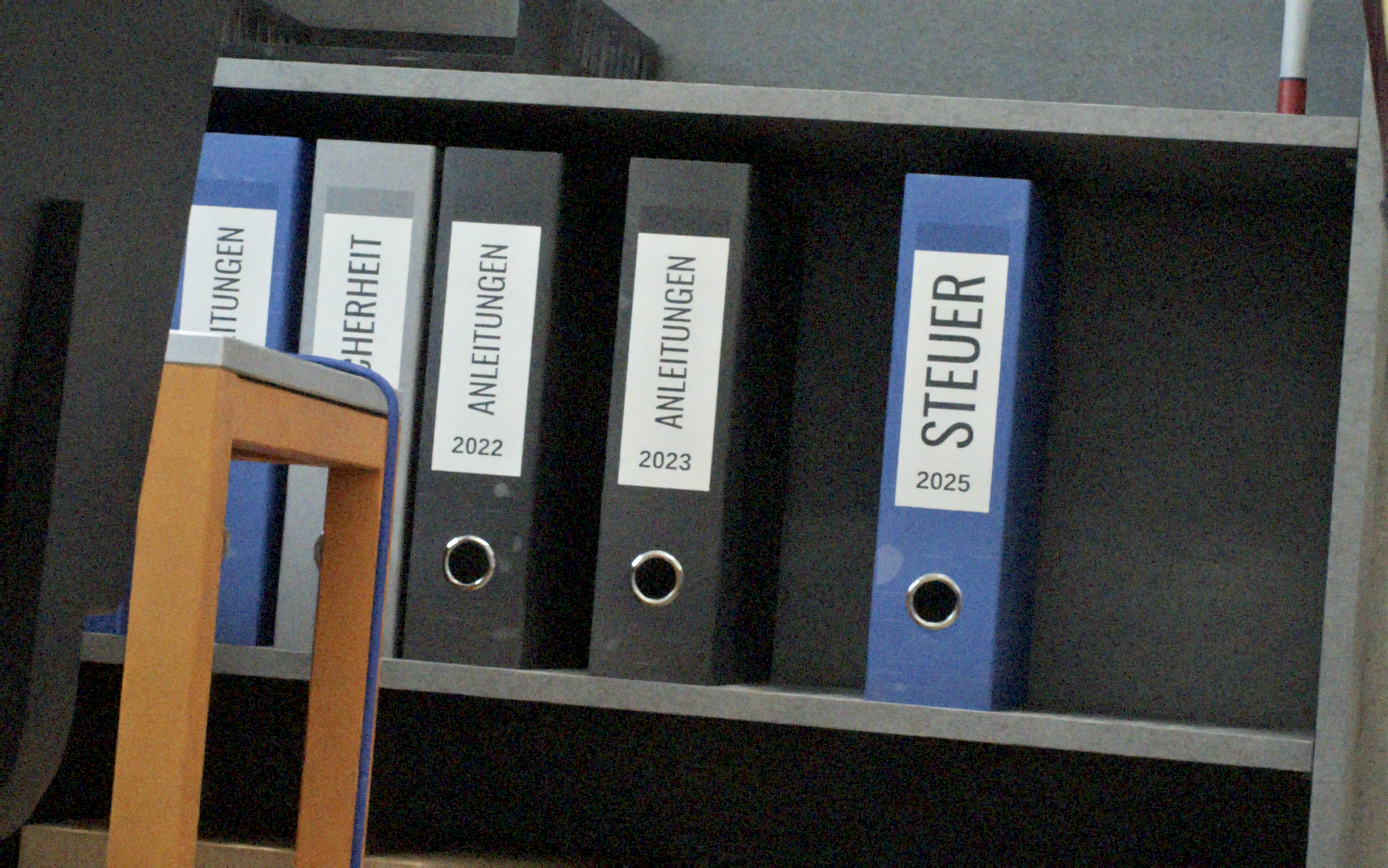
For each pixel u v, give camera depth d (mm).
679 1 2563
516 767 2552
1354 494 2150
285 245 2307
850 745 2505
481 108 2316
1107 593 2476
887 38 2531
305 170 2332
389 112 2376
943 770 2491
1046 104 2208
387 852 2348
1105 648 2474
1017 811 2479
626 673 2245
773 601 2494
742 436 2296
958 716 2195
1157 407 2477
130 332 1402
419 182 2292
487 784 2556
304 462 2114
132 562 2328
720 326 2246
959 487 2210
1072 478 2486
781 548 2524
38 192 1231
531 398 2268
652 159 2262
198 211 2320
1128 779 2466
